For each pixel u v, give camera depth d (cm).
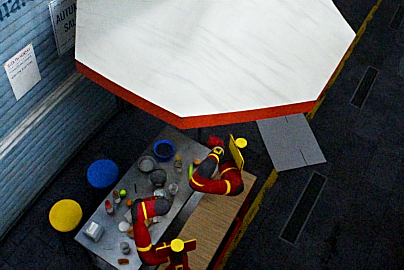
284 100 246.6
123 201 308.6
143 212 232.3
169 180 329.5
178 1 251.6
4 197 328.5
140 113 479.1
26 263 344.2
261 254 415.1
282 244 427.1
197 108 226.6
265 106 241.7
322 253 431.5
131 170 325.8
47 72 316.1
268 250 419.5
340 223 457.8
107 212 298.4
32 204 375.9
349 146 525.7
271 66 251.6
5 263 337.6
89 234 277.3
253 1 267.5
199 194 391.0
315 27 285.3
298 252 425.9
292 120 527.1
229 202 331.2
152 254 252.3
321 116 544.1
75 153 420.2
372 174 508.5
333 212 464.0
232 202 331.8
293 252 424.7
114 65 230.0
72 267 356.4
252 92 242.1
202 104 228.6
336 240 444.3
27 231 362.1
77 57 228.0
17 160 327.2
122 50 234.1
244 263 405.2
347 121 550.1
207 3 253.1
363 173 506.0
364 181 499.3
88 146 436.0
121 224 296.4
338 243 442.7
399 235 466.3
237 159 300.4
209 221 317.4
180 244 238.9
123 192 308.5
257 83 245.1
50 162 382.2
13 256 343.8
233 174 302.4
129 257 284.7
